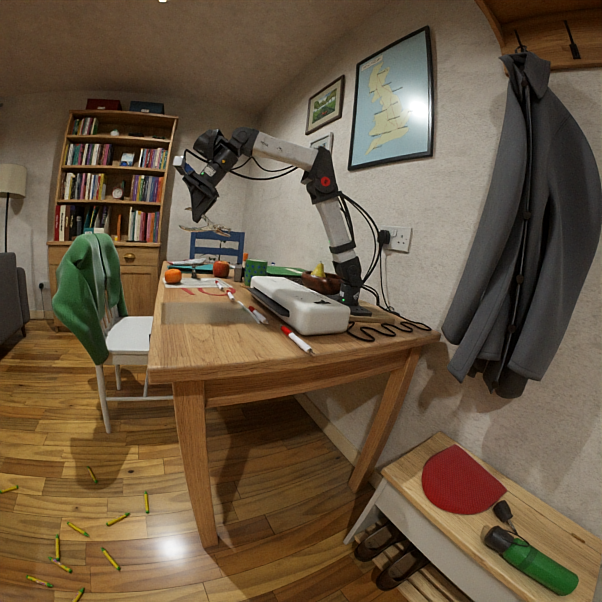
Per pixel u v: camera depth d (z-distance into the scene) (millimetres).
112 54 985
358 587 434
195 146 547
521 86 281
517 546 196
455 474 446
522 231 345
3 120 969
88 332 674
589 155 216
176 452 905
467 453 511
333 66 1078
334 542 604
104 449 787
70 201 1468
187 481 426
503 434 463
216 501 719
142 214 1816
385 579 383
